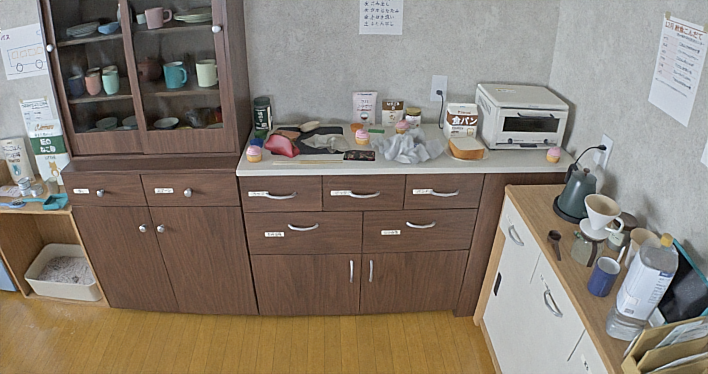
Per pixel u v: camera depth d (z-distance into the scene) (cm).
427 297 192.9
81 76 152.7
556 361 115.5
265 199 162.4
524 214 139.5
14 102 176.5
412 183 161.6
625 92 127.9
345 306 193.2
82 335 180.2
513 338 154.0
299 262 178.7
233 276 181.5
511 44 176.9
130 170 153.6
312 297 189.4
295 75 181.1
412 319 201.2
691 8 88.5
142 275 180.3
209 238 170.7
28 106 178.3
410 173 157.8
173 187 158.0
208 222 166.7
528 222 135.9
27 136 186.5
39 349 167.6
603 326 94.0
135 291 185.4
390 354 182.9
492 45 177.1
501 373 162.4
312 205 164.6
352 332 194.3
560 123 163.0
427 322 199.3
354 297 190.5
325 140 170.6
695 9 87.0
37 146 175.3
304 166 157.0
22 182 174.7
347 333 193.8
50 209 168.3
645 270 79.0
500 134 164.6
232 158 162.3
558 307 114.7
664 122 107.7
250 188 159.7
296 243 173.5
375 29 172.4
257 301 192.5
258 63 177.6
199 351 180.6
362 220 171.3
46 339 173.8
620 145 133.2
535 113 160.4
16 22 156.6
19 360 159.4
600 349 88.4
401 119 189.1
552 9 168.5
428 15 170.1
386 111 186.2
